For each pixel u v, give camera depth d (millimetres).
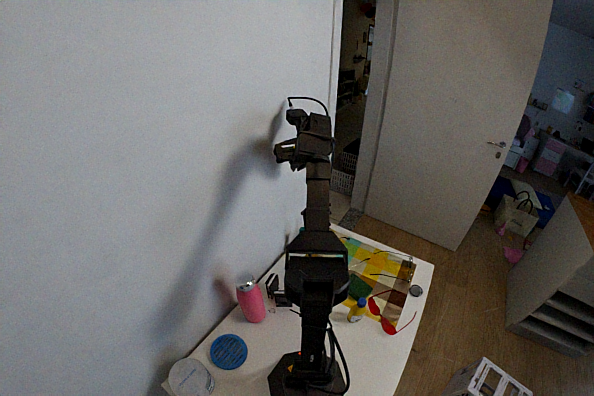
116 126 280
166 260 449
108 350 351
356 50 5277
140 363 438
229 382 528
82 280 288
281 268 860
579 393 676
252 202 655
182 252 484
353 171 2775
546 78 2689
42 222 215
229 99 452
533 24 743
